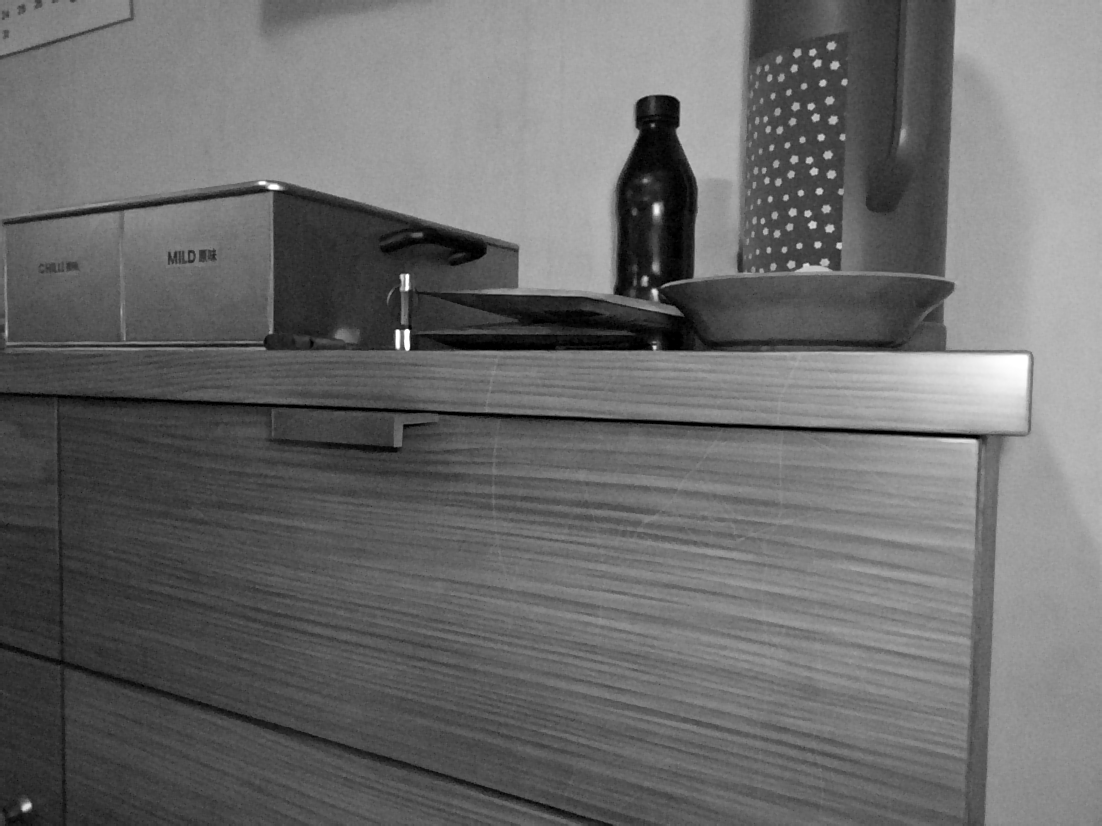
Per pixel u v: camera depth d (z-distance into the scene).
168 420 0.460
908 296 0.318
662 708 0.326
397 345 0.556
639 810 0.332
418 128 0.880
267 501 0.425
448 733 0.376
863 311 0.318
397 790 0.392
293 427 0.373
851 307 0.317
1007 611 0.634
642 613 0.328
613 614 0.334
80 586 0.505
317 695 0.414
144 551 0.474
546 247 0.812
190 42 1.043
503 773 0.363
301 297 0.513
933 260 0.504
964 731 0.275
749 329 0.334
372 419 0.351
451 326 0.650
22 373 0.502
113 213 0.561
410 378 0.362
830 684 0.294
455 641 0.372
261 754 0.435
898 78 0.448
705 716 0.317
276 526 0.423
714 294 0.332
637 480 0.327
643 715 0.330
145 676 0.478
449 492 0.370
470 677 0.369
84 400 0.496
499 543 0.359
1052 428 0.615
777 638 0.303
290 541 0.419
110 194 1.130
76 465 0.502
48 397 0.514
